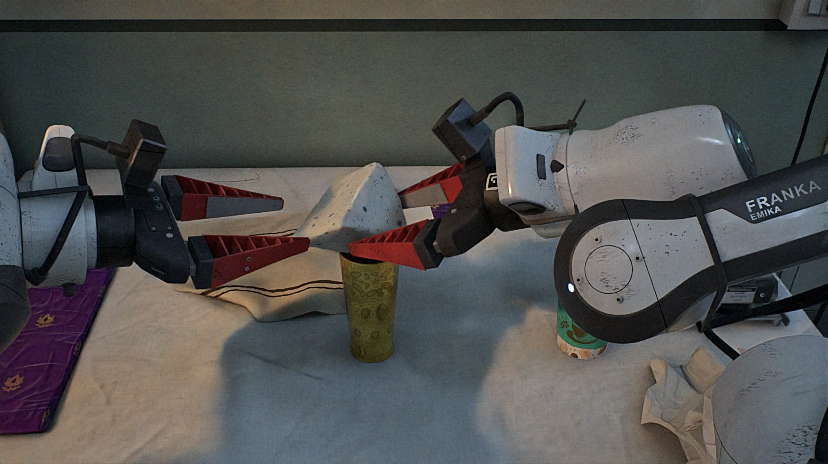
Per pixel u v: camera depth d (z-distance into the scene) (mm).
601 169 603
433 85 1253
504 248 1107
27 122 1256
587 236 518
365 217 733
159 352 911
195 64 1215
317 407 839
